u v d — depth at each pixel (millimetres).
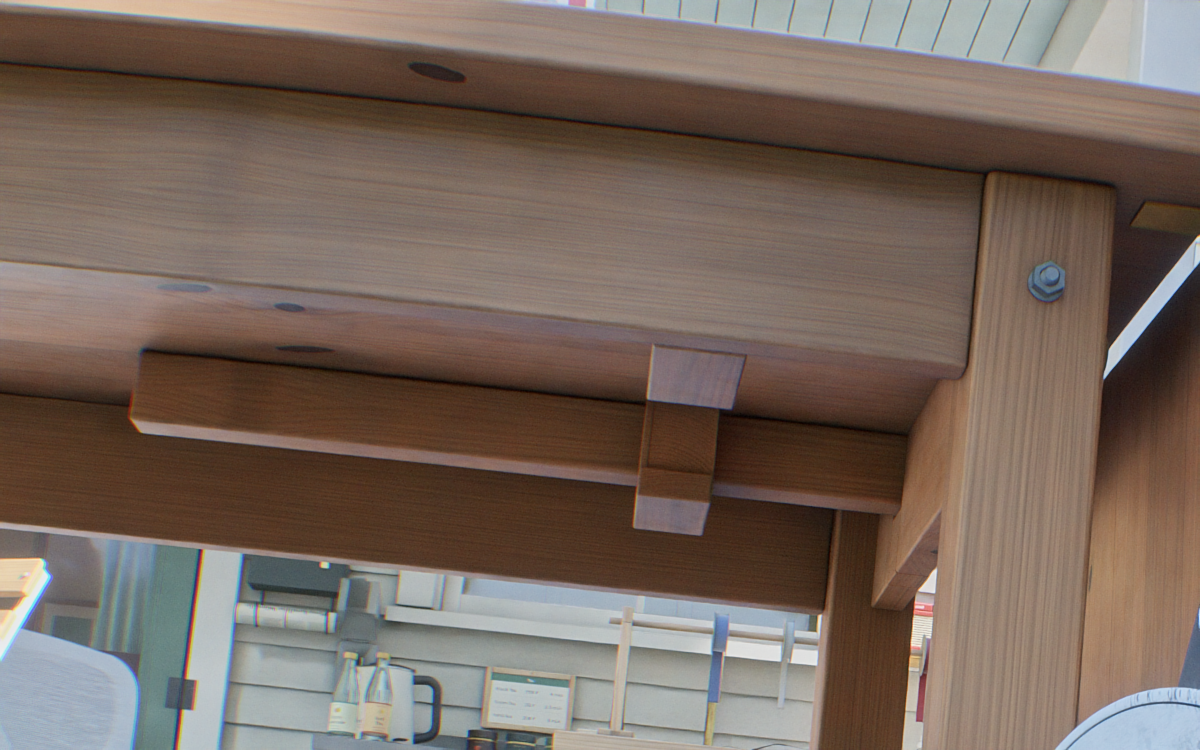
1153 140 978
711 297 993
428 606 5723
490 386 1433
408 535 1558
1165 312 1164
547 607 5891
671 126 994
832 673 1572
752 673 5876
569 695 5759
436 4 928
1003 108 967
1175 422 1127
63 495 1517
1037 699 988
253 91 967
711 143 1002
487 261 976
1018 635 990
